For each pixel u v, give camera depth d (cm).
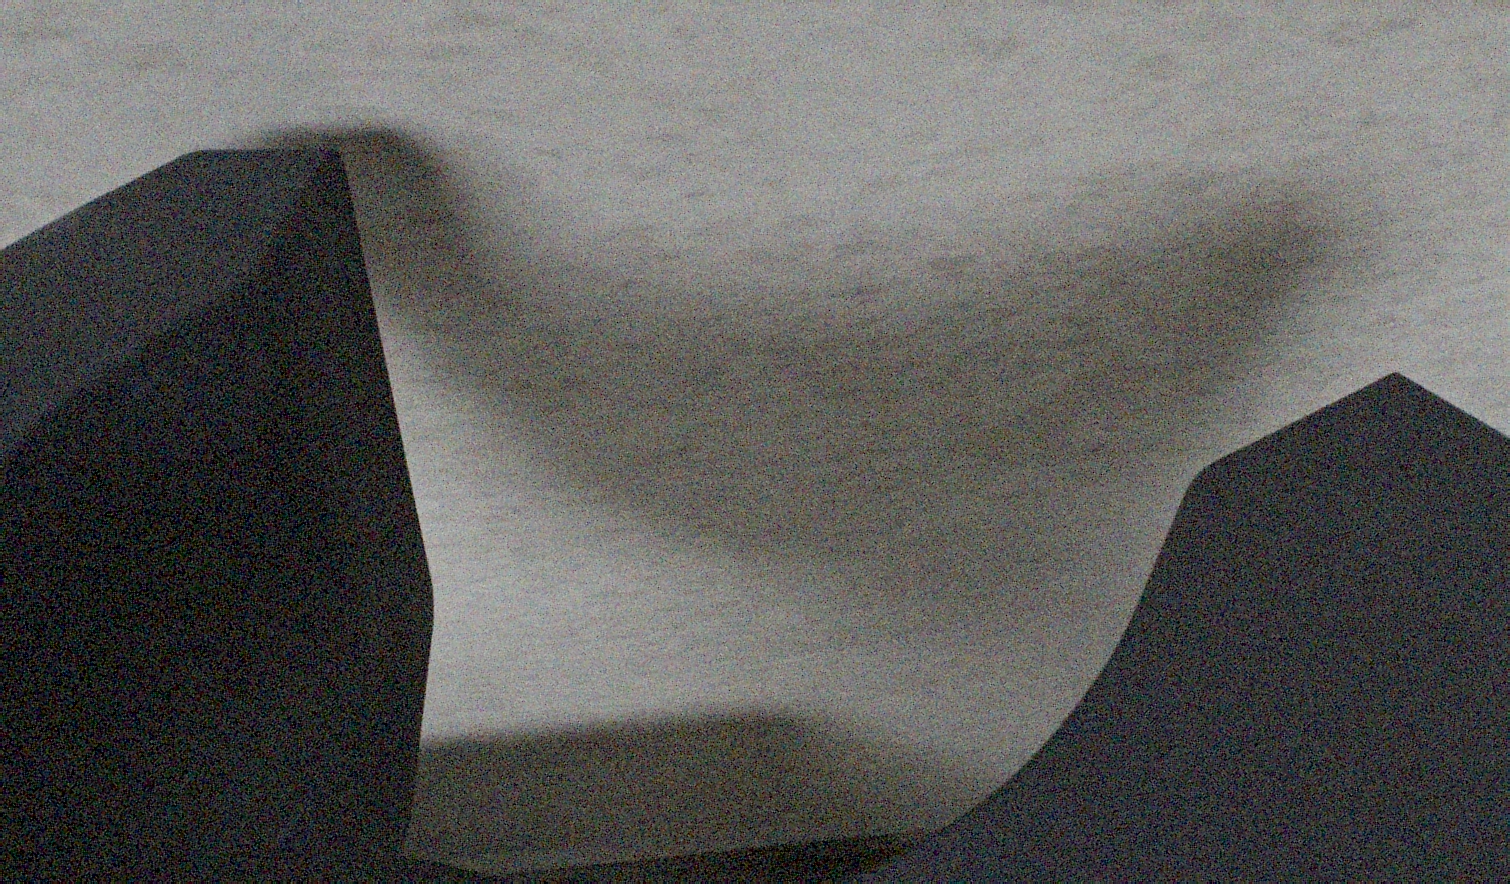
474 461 23.9
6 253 11.5
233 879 8.6
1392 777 7.8
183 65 13.4
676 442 24.1
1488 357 24.2
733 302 19.3
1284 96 15.8
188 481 11.1
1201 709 8.0
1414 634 8.8
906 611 37.6
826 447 25.1
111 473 10.3
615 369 21.0
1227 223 18.6
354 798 14.7
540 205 16.4
